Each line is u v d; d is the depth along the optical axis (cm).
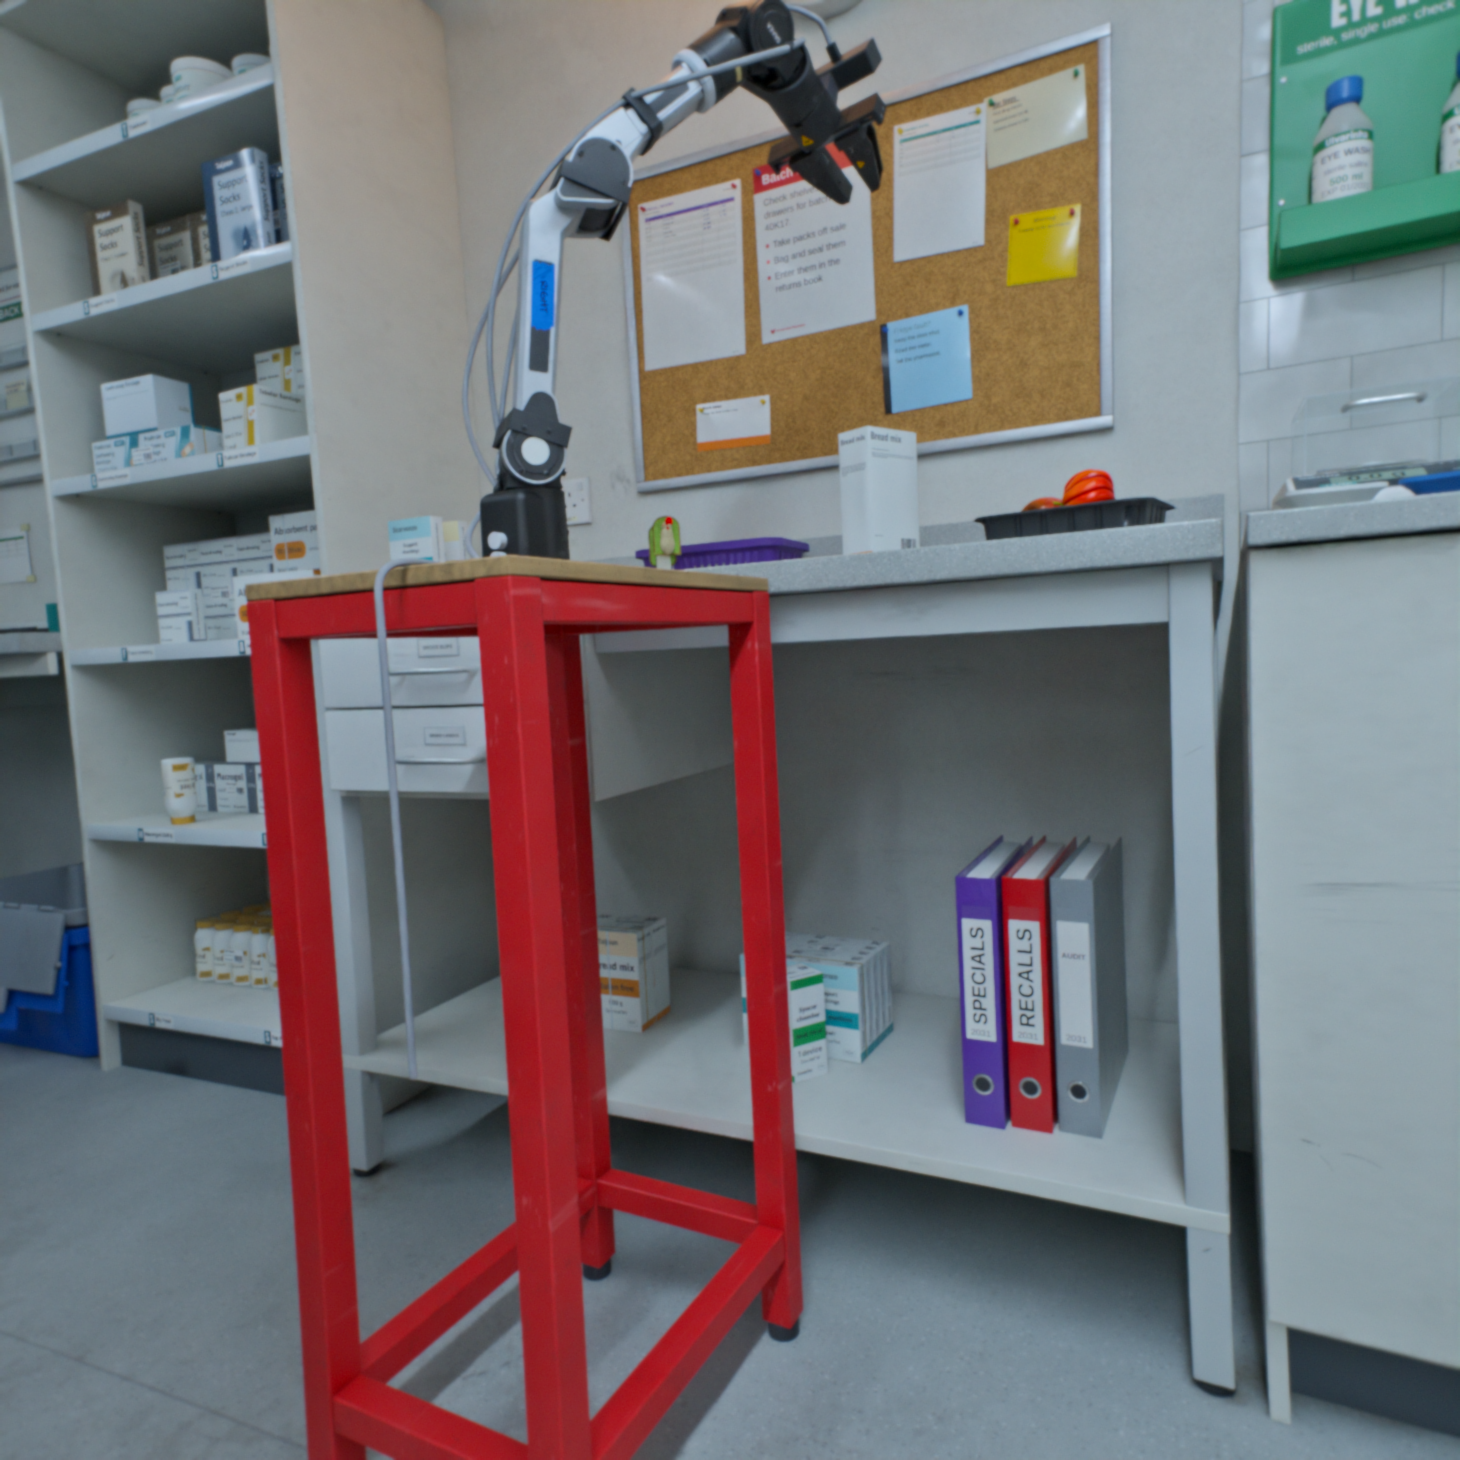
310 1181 95.3
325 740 159.3
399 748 149.1
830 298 174.7
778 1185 118.4
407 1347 104.7
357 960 161.7
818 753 184.2
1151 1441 104.1
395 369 191.5
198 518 235.4
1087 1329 120.4
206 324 206.4
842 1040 149.6
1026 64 158.3
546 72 196.8
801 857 187.5
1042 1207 145.5
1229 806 155.5
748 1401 111.4
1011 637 167.4
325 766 159.8
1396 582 93.6
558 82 195.8
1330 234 135.3
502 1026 171.4
